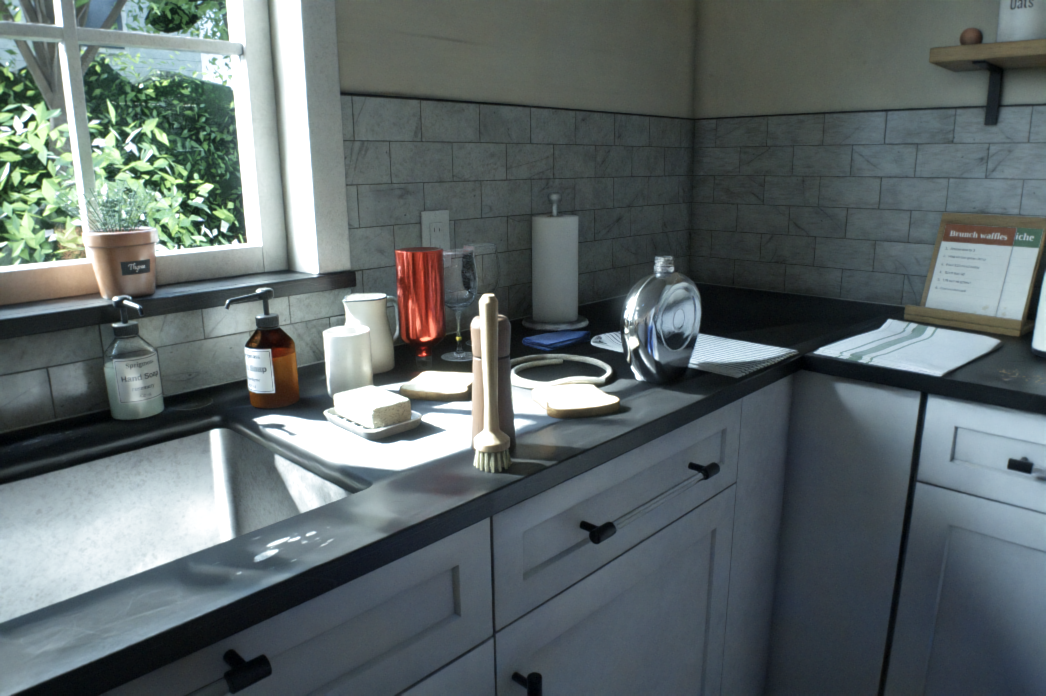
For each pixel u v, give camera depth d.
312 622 0.677
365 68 1.308
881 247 1.799
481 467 0.843
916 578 1.292
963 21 1.586
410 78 1.381
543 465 0.858
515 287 1.669
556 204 1.563
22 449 0.920
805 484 1.412
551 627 0.950
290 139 1.283
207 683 0.607
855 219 1.830
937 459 1.231
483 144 1.530
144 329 1.098
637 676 1.154
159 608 0.579
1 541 0.895
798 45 1.852
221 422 1.079
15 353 0.977
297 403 1.098
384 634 0.753
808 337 1.477
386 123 1.350
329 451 0.908
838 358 1.313
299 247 1.328
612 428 0.977
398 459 0.881
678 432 1.104
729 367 1.235
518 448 0.911
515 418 1.021
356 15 1.276
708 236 2.128
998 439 1.165
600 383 1.129
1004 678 1.219
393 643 0.764
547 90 1.651
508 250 1.634
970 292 1.576
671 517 1.132
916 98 1.685
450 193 1.488
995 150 1.587
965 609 1.247
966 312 1.539
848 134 1.802
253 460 1.045
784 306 1.805
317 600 0.677
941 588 1.270
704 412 1.105
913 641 1.315
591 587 1.003
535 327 1.574
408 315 1.221
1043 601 1.157
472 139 1.506
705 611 1.293
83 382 1.047
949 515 1.233
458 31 1.443
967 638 1.253
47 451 0.918
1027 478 1.141
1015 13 1.391
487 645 0.863
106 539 0.989
